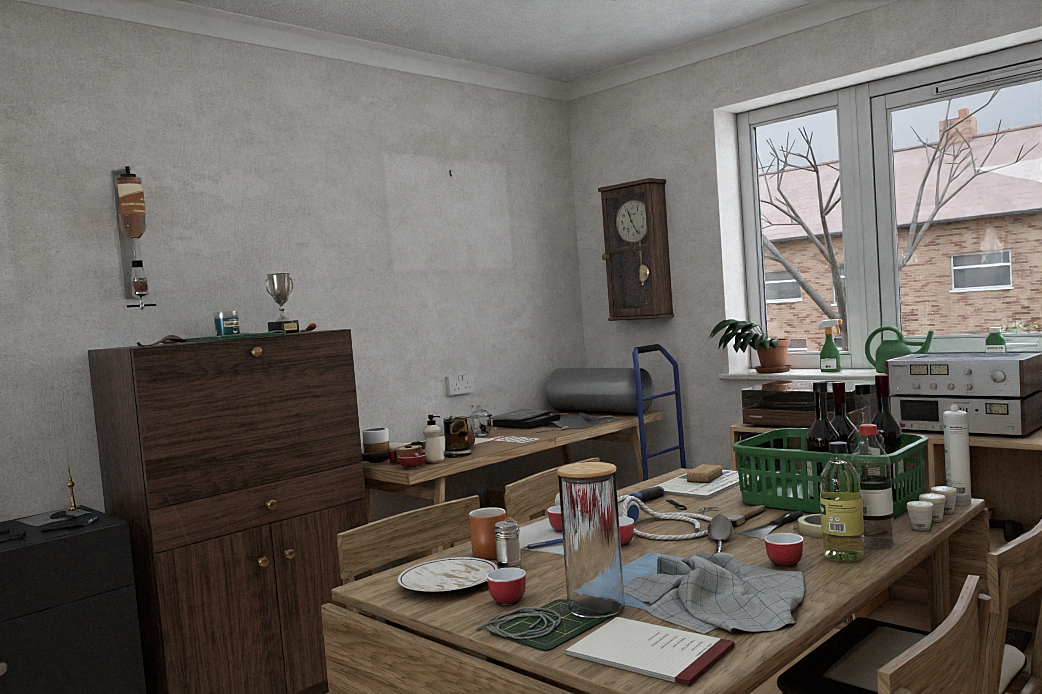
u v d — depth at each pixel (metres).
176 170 2.848
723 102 3.670
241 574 2.583
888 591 3.288
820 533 1.747
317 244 3.238
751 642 1.259
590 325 4.336
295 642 2.713
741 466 2.058
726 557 1.539
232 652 2.559
